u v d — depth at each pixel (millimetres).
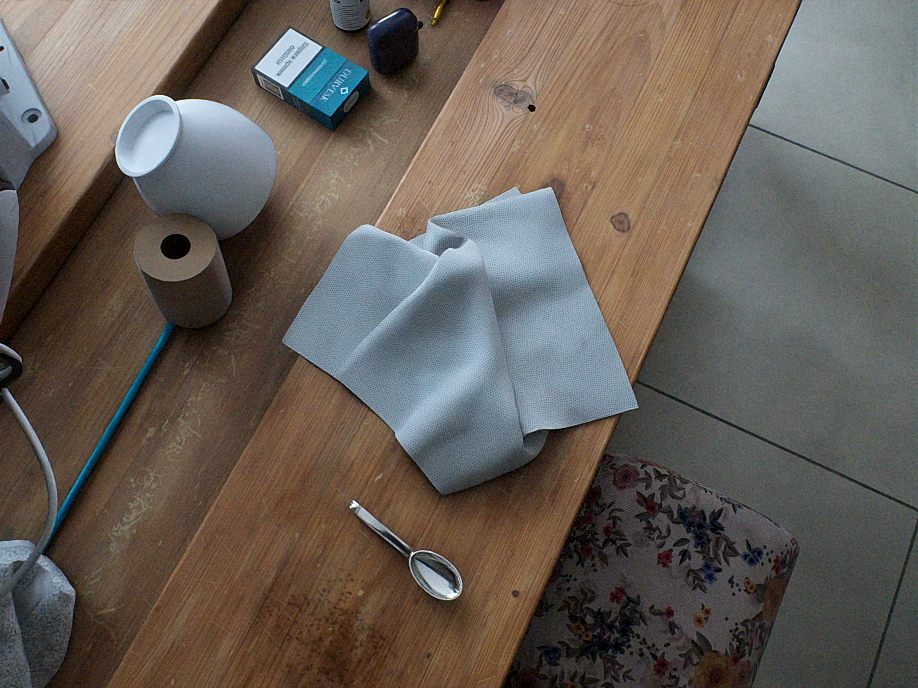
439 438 584
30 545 605
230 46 761
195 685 552
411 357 618
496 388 585
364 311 635
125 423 646
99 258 691
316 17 771
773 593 979
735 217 1600
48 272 673
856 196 1615
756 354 1510
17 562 567
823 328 1526
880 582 1380
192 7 732
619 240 659
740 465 1443
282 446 604
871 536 1404
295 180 715
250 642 561
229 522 587
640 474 1004
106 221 702
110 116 695
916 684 1329
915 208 1607
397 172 718
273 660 557
